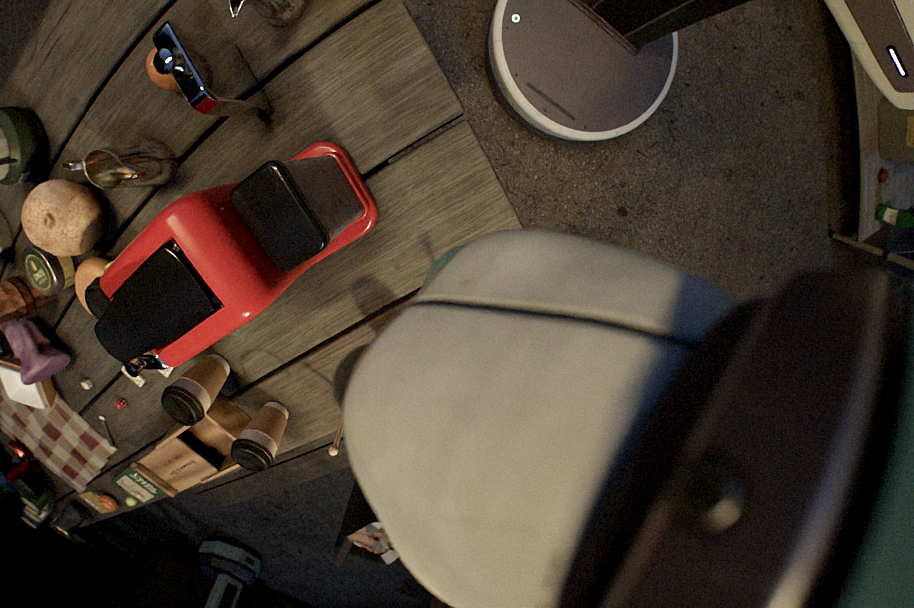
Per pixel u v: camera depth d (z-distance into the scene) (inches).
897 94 6.43
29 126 9.77
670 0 18.12
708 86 36.79
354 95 12.24
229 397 19.78
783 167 41.84
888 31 4.94
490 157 40.78
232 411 18.87
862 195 37.11
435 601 105.99
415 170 13.81
